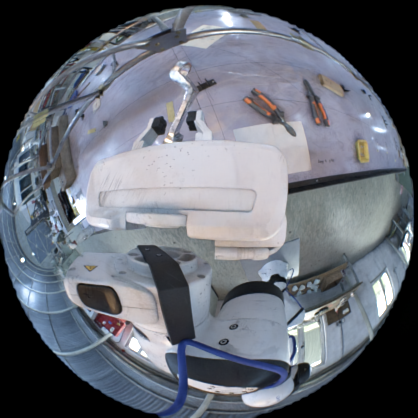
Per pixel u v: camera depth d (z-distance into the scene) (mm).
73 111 297
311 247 1406
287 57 117
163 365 61
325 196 1068
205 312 89
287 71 166
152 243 1880
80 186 567
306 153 308
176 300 67
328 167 300
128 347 1340
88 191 99
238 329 79
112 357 695
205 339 72
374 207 768
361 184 785
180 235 1685
